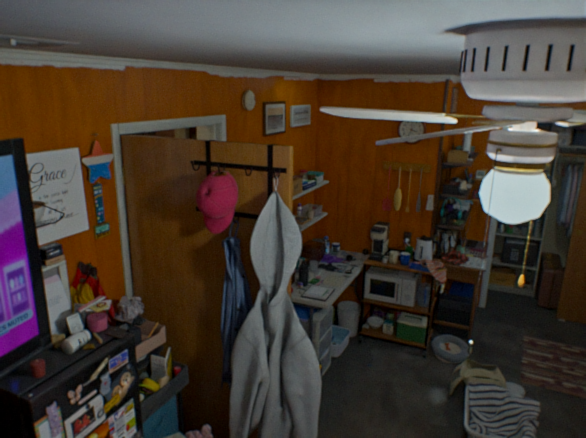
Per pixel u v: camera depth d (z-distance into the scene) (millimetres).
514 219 1029
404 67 2751
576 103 4363
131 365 1787
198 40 1310
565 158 5308
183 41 1346
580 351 4322
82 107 2033
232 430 2159
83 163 2052
